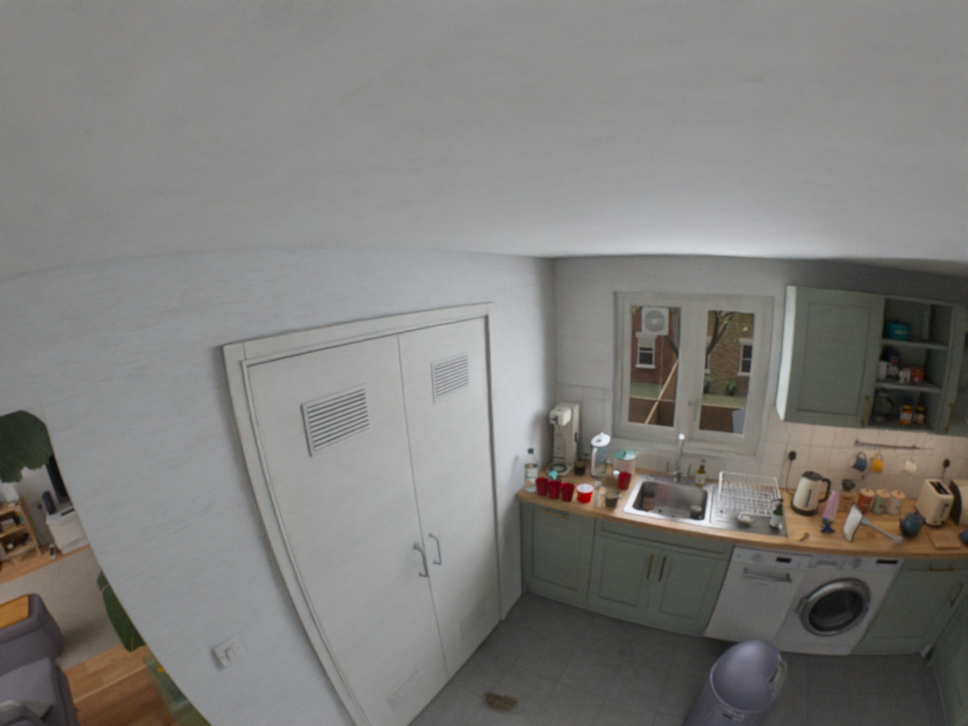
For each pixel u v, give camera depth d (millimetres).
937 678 811
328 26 136
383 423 1353
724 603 1750
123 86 116
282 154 302
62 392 481
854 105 165
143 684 1255
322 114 238
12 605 918
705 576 1812
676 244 1412
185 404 752
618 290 2350
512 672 1870
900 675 1020
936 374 1246
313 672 1046
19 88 59
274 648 927
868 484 1670
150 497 662
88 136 142
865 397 1430
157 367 685
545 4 136
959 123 113
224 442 846
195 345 768
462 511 1826
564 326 2591
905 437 1504
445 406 1659
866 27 87
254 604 890
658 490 2300
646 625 2122
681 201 603
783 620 1599
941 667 830
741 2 109
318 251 1059
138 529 624
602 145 350
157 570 651
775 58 147
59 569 1841
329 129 269
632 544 2009
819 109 190
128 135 169
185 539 732
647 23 144
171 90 143
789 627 1579
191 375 764
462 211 718
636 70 196
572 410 2502
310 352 1075
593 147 358
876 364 1378
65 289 472
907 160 213
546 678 1811
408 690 1492
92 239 377
